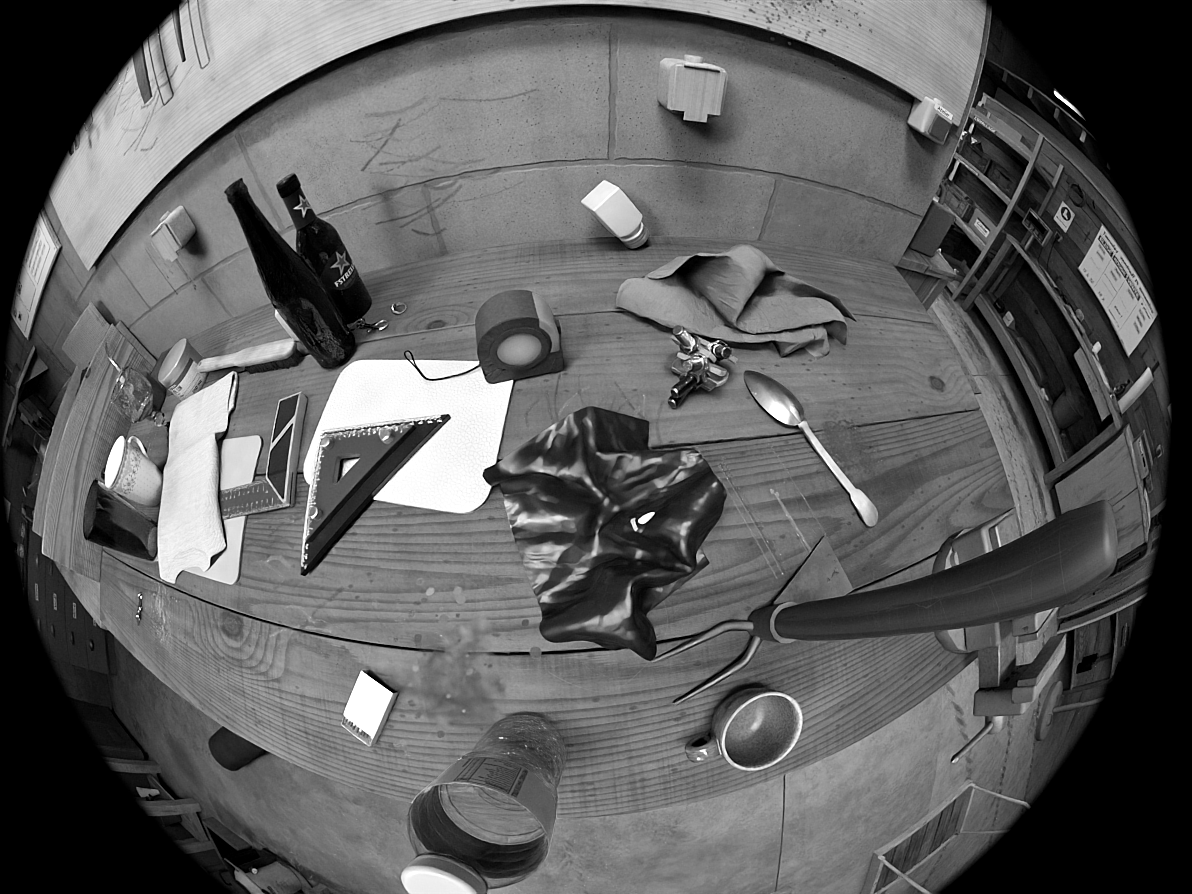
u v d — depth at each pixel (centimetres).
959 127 22.2
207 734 59.3
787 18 18.0
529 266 47.3
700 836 62.8
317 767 18.0
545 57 26.8
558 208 46.3
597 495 31.9
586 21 22.8
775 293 43.1
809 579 26.9
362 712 21.3
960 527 27.9
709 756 17.4
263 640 24.0
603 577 25.7
